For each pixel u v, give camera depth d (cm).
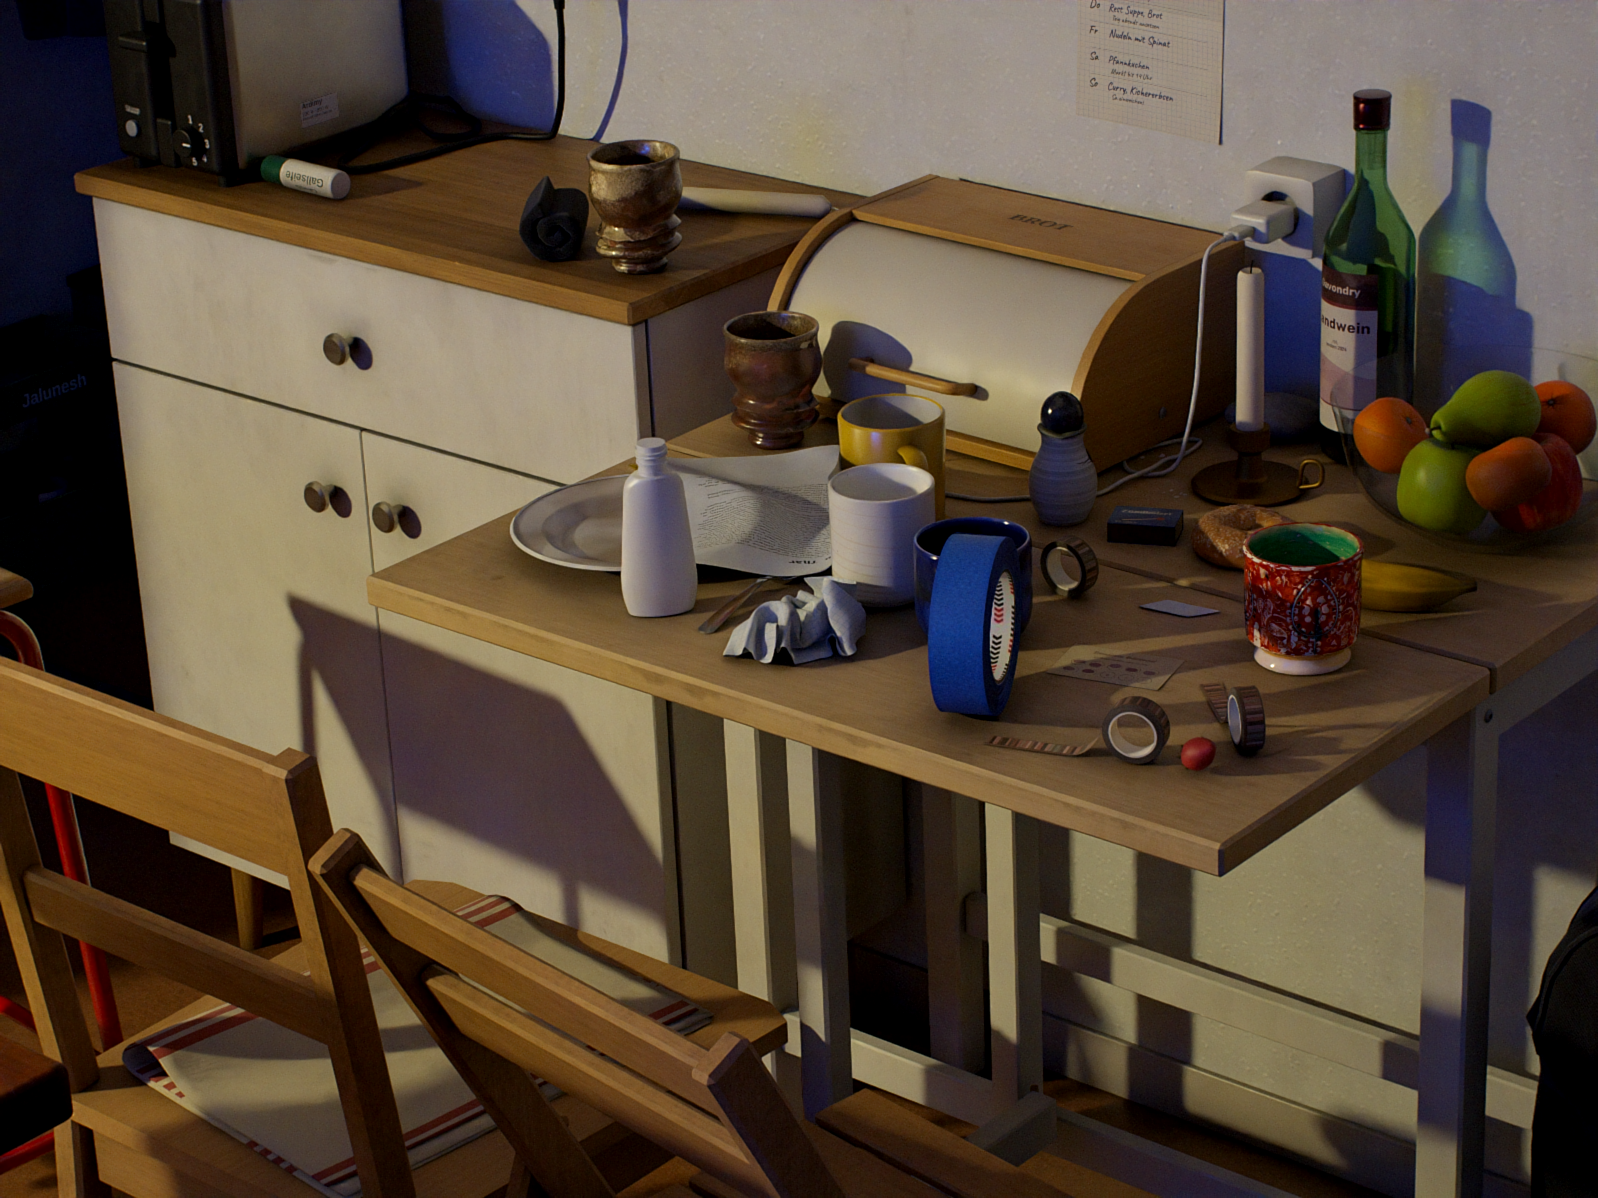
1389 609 275.5
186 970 258.5
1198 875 342.4
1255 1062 345.5
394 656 351.9
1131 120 318.8
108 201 357.2
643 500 277.0
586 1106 272.0
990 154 330.2
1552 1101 285.8
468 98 371.2
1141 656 270.5
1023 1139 307.5
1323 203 304.9
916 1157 263.8
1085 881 351.9
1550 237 295.9
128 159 361.0
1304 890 334.8
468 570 291.1
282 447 352.4
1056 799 250.9
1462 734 273.6
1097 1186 342.9
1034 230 315.9
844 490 282.1
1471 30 294.4
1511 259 298.9
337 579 353.6
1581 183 292.5
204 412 358.4
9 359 494.6
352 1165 264.5
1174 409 309.2
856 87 337.8
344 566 352.3
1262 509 289.3
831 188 343.8
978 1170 261.9
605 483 301.7
